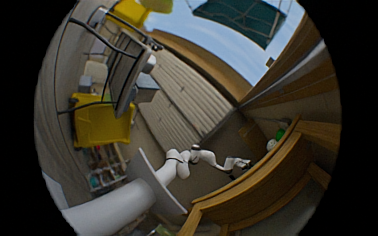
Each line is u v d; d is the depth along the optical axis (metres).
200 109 2.011
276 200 0.194
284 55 0.145
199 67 1.918
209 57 2.307
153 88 0.931
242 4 1.100
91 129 0.877
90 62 1.772
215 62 2.244
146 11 1.459
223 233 0.245
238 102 1.543
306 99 0.131
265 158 0.278
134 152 4.052
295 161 0.178
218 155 2.299
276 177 0.228
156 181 0.296
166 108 2.419
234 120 2.110
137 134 3.806
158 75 2.538
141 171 0.337
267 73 0.325
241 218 0.280
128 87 0.646
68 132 0.406
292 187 0.150
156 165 3.343
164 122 2.465
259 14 0.976
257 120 1.177
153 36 2.498
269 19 0.855
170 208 0.279
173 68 2.243
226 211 0.331
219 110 1.782
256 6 0.822
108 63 1.189
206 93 1.877
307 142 0.141
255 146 1.375
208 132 1.950
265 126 0.966
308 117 0.146
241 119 2.030
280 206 0.136
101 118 1.040
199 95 1.973
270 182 0.241
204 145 2.470
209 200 0.364
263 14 0.875
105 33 1.529
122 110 0.751
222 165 2.246
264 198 0.240
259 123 1.171
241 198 0.303
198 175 2.563
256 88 0.579
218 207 0.355
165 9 2.424
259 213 0.221
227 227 0.279
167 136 2.445
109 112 1.162
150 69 0.723
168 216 3.401
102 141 1.122
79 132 0.644
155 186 0.303
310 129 0.094
